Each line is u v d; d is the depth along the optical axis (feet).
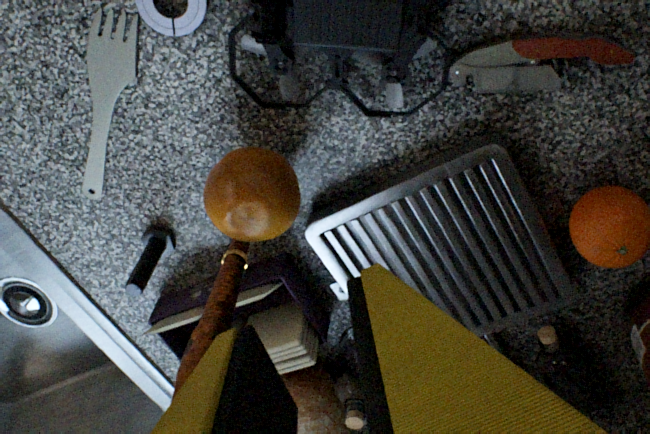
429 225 1.712
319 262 1.914
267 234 1.561
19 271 2.798
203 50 1.590
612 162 1.651
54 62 1.642
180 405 0.199
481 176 1.692
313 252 1.896
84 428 2.804
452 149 1.648
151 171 1.795
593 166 1.662
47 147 1.783
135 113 1.701
